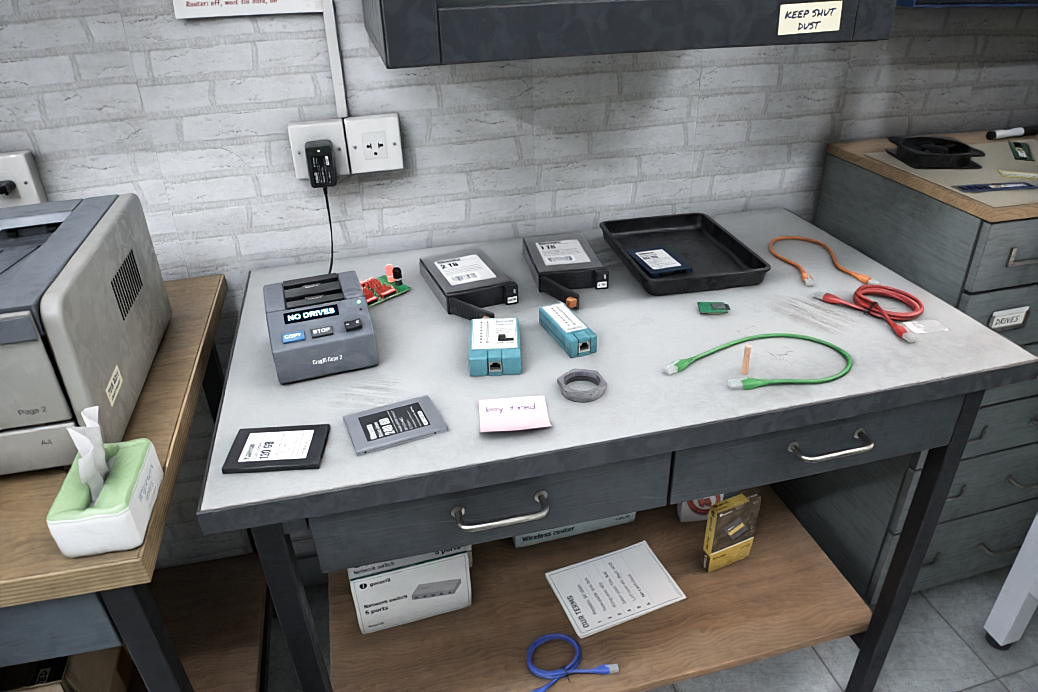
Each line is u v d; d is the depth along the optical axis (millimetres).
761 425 786
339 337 853
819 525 1521
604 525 1397
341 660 1153
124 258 847
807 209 1391
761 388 821
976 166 1144
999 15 1286
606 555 1335
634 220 1239
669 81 1201
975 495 1295
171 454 748
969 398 907
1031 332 1117
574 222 1286
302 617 809
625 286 1071
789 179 1349
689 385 831
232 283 1189
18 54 955
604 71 1167
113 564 611
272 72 1049
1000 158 1200
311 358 849
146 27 980
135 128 1039
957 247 1052
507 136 1181
